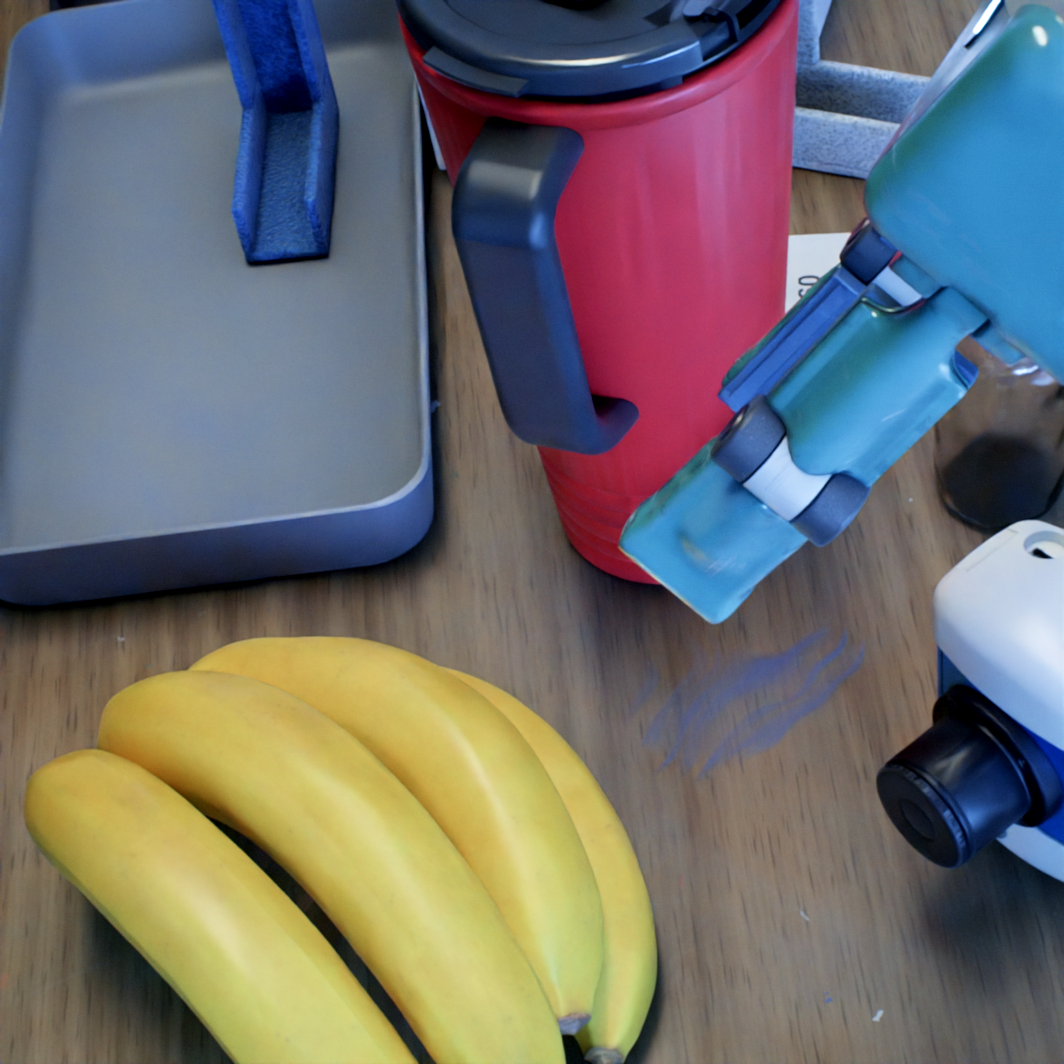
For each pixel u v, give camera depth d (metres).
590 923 0.606
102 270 0.849
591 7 0.589
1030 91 0.357
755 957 0.647
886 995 0.635
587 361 0.645
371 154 0.870
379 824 0.583
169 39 0.902
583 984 0.602
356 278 0.830
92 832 0.592
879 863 0.660
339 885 0.582
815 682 0.701
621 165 0.582
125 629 0.747
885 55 0.872
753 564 0.449
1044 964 0.635
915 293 0.467
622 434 0.649
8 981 0.672
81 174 0.884
